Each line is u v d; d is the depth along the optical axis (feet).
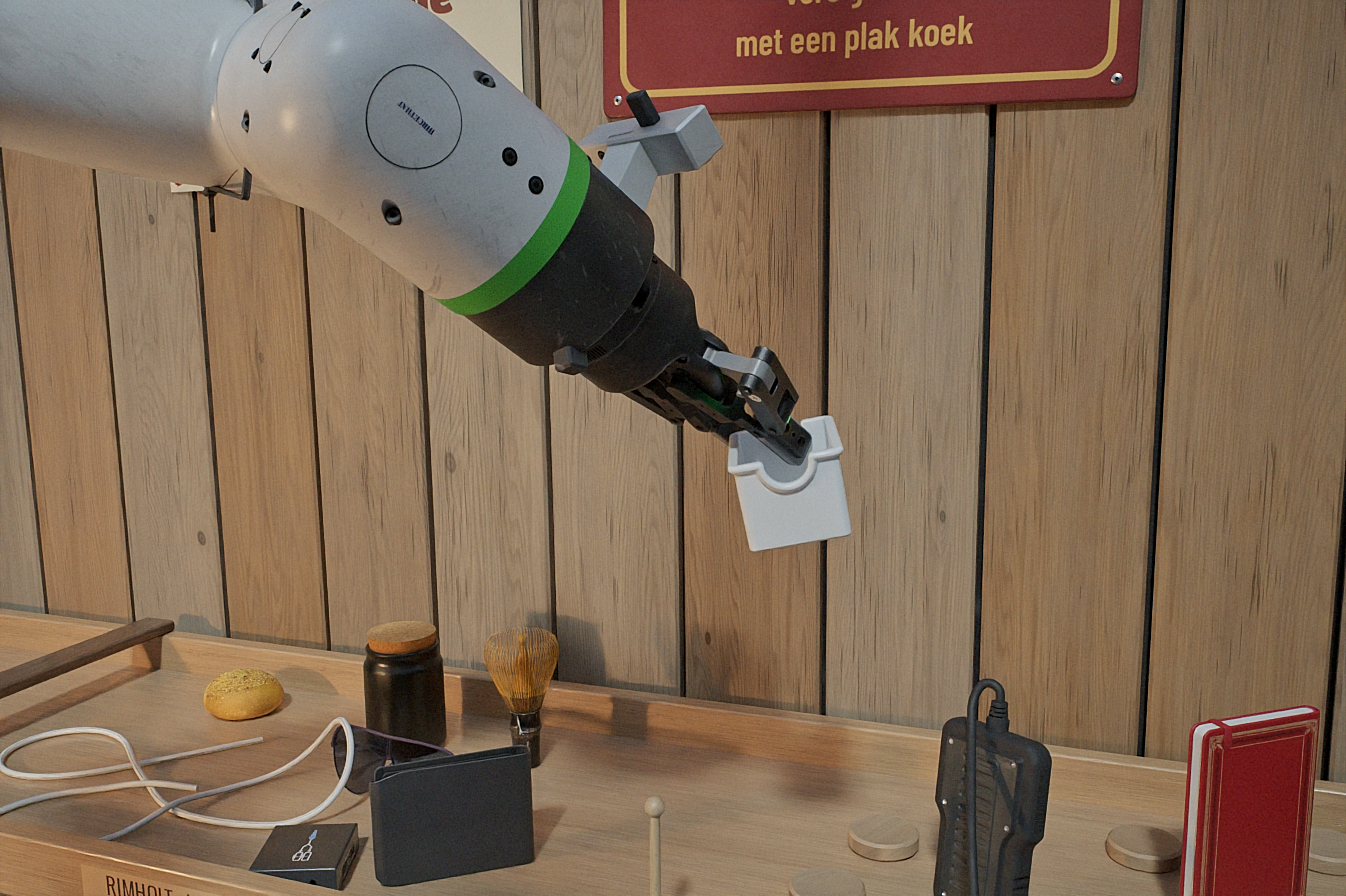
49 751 3.603
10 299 4.559
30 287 4.511
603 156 2.188
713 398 2.227
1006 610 3.375
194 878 2.629
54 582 4.709
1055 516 3.286
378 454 4.057
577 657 3.901
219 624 4.433
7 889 2.856
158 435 4.396
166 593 4.503
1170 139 3.086
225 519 4.346
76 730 3.722
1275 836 2.583
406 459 4.019
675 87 3.461
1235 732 2.502
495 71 1.824
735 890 2.774
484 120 1.754
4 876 2.853
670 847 2.977
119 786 3.309
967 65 3.164
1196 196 3.036
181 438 4.358
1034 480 3.291
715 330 3.554
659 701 3.602
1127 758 3.155
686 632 3.750
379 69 1.642
